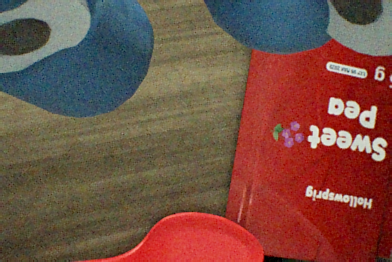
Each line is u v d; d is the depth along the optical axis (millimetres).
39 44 74
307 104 280
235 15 81
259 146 274
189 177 270
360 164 287
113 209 261
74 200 257
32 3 68
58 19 72
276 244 276
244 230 264
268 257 288
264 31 81
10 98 250
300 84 279
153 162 266
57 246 255
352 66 286
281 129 276
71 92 84
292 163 278
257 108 276
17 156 250
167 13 267
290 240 278
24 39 73
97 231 259
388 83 291
